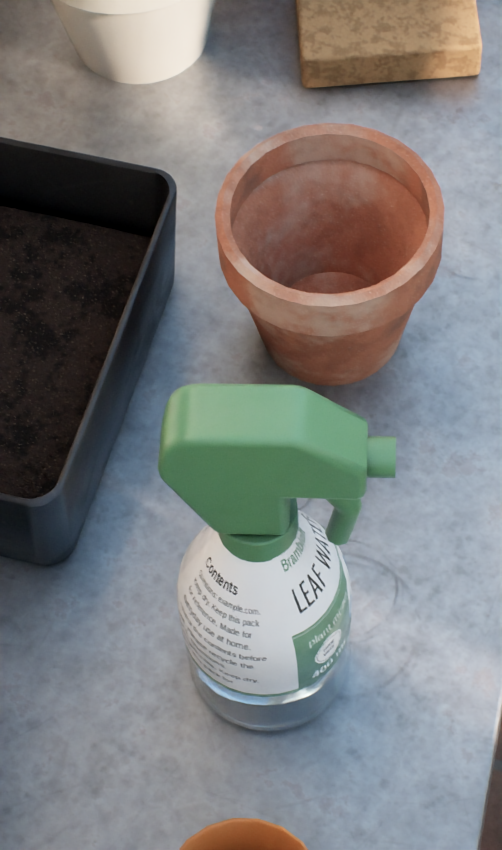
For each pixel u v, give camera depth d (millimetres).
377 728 885
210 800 870
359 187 969
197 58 1105
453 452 960
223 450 721
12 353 956
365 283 1007
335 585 824
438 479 952
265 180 962
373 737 882
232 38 1112
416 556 930
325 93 1087
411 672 898
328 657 842
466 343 994
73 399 940
